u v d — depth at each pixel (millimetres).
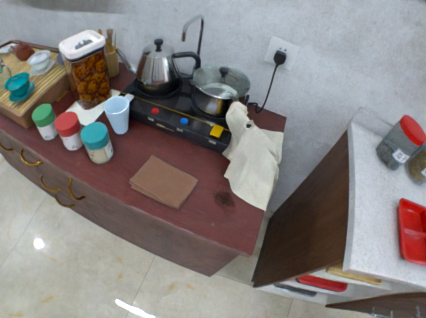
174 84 673
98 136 513
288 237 902
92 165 565
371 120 646
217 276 1132
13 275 876
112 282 1014
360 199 508
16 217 1068
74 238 1105
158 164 589
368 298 715
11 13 789
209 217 537
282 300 1083
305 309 1053
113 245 1136
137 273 1073
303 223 810
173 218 521
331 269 653
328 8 470
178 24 658
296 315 1030
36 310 811
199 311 1004
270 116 777
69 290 923
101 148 530
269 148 606
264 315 1023
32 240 1022
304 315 1030
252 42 631
